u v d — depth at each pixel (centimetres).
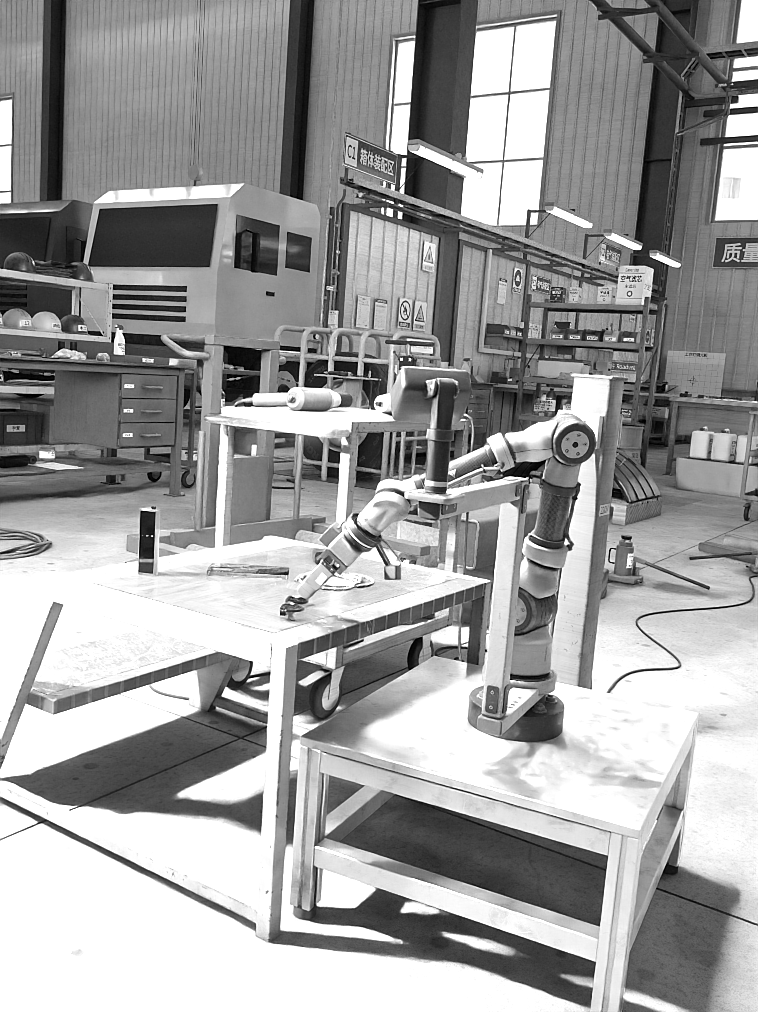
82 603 172.5
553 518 159.0
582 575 241.1
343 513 238.8
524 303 1199.9
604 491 239.9
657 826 174.5
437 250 1011.4
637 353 947.7
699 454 897.2
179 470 623.7
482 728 147.2
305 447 791.6
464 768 149.1
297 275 1230.3
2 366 504.0
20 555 412.8
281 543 228.7
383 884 153.0
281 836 152.5
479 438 1050.6
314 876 159.9
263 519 433.4
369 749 153.7
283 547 224.0
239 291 1144.1
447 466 116.6
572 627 243.7
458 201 1033.4
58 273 731.5
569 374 970.8
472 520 333.9
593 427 232.5
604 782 147.7
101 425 585.0
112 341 1217.4
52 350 609.8
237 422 245.1
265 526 433.0
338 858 156.4
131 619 165.6
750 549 569.1
